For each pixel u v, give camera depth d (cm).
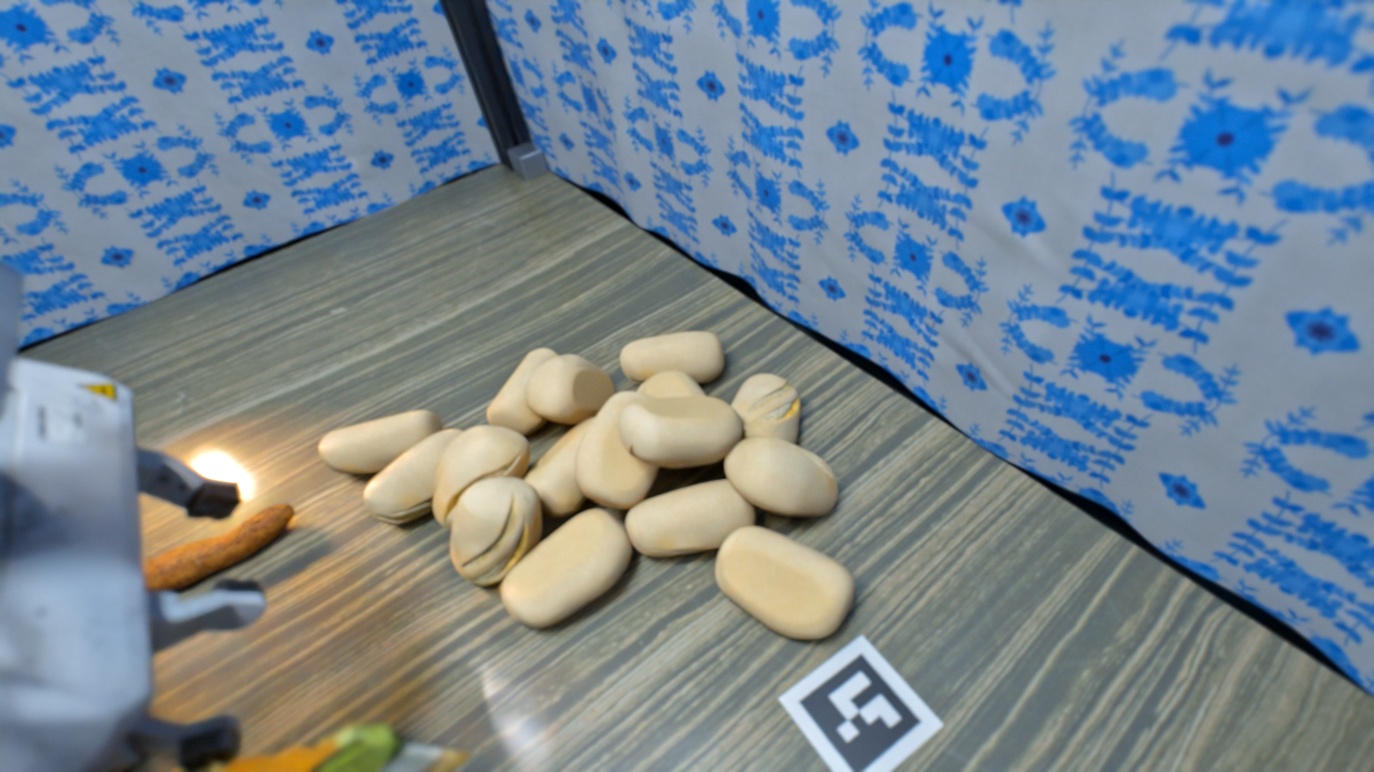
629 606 47.2
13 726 18.1
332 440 53.9
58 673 19.6
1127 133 32.9
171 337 74.0
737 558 44.4
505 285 76.1
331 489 56.9
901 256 51.8
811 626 41.7
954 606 45.4
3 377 19.0
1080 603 44.9
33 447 25.7
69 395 29.1
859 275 57.0
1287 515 38.4
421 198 92.3
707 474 54.9
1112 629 43.5
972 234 44.2
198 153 75.6
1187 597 44.6
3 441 25.4
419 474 50.7
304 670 45.8
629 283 74.5
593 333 68.8
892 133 45.7
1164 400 40.7
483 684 44.1
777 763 39.5
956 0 36.8
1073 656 42.5
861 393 60.0
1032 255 41.0
